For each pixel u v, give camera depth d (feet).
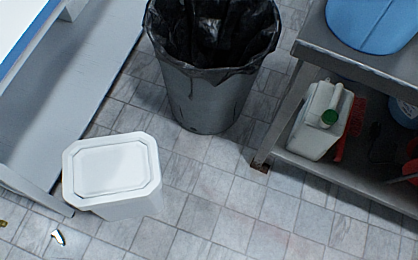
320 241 4.363
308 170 4.045
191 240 4.290
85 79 4.327
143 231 4.307
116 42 4.594
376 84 2.176
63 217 4.329
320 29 2.204
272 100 5.212
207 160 4.748
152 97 5.131
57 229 4.216
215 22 4.229
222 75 3.190
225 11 4.132
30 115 4.079
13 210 4.327
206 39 4.292
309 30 2.195
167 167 4.677
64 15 4.607
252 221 4.426
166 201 4.480
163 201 4.422
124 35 4.650
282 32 5.783
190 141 4.858
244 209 4.486
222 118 4.363
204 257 4.213
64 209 3.999
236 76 3.383
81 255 4.150
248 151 4.837
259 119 5.063
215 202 4.506
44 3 2.430
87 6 4.840
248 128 4.991
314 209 4.534
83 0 4.747
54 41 4.555
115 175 3.306
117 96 5.107
